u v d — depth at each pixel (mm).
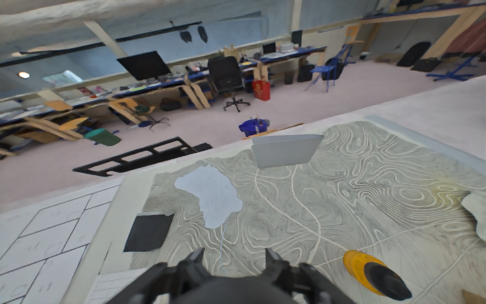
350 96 2212
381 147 353
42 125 2251
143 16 2987
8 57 4582
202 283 71
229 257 232
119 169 563
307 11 4997
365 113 472
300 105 2258
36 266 272
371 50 3751
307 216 260
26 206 401
